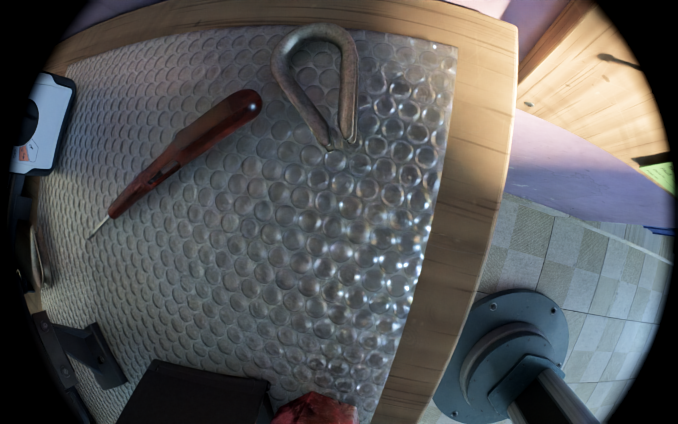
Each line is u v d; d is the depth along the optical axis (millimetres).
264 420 126
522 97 183
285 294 137
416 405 130
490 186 122
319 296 135
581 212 623
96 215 158
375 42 127
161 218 147
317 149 133
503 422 870
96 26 162
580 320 817
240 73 138
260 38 135
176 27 144
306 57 132
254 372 142
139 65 149
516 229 859
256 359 141
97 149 157
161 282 149
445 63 122
